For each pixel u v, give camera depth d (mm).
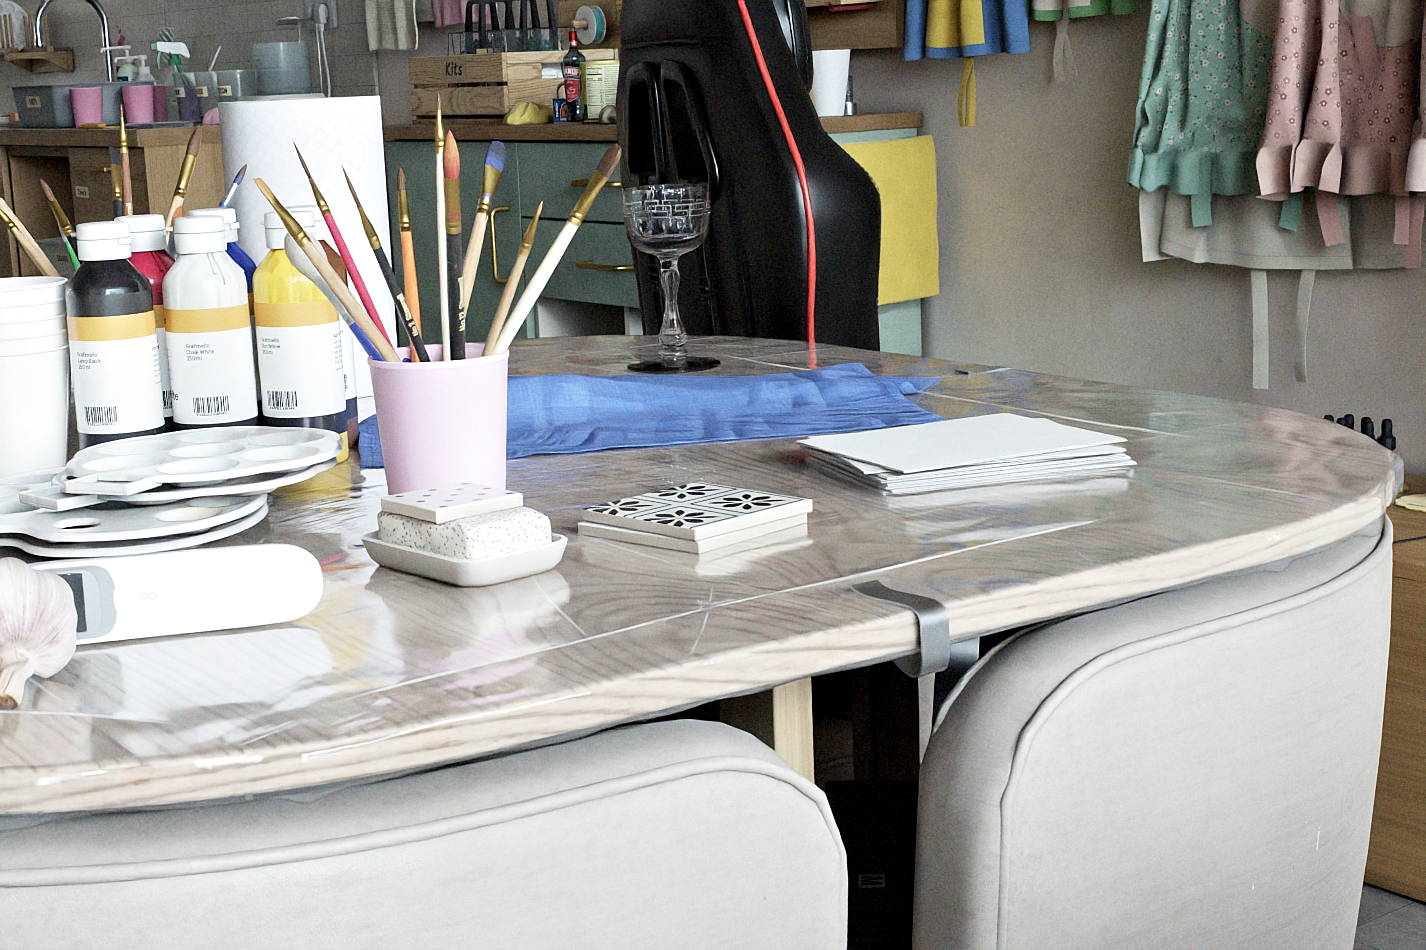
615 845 864
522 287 3877
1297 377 3008
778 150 1915
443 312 1191
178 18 6004
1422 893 2469
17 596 869
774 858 914
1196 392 3212
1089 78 3292
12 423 1325
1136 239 3263
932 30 3421
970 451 1246
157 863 785
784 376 1584
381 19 4900
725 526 1093
